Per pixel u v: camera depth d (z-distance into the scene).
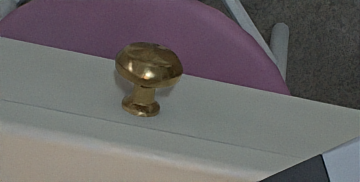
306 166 0.059
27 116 0.283
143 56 0.336
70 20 0.570
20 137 0.275
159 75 0.333
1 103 0.287
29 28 0.573
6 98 0.336
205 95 0.387
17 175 0.283
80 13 0.568
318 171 0.058
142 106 0.350
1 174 0.283
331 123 0.392
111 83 0.374
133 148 0.281
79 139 0.278
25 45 0.392
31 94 0.344
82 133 0.281
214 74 0.593
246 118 0.374
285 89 0.607
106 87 0.369
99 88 0.366
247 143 0.350
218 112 0.373
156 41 0.579
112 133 0.286
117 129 0.290
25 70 0.365
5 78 0.353
